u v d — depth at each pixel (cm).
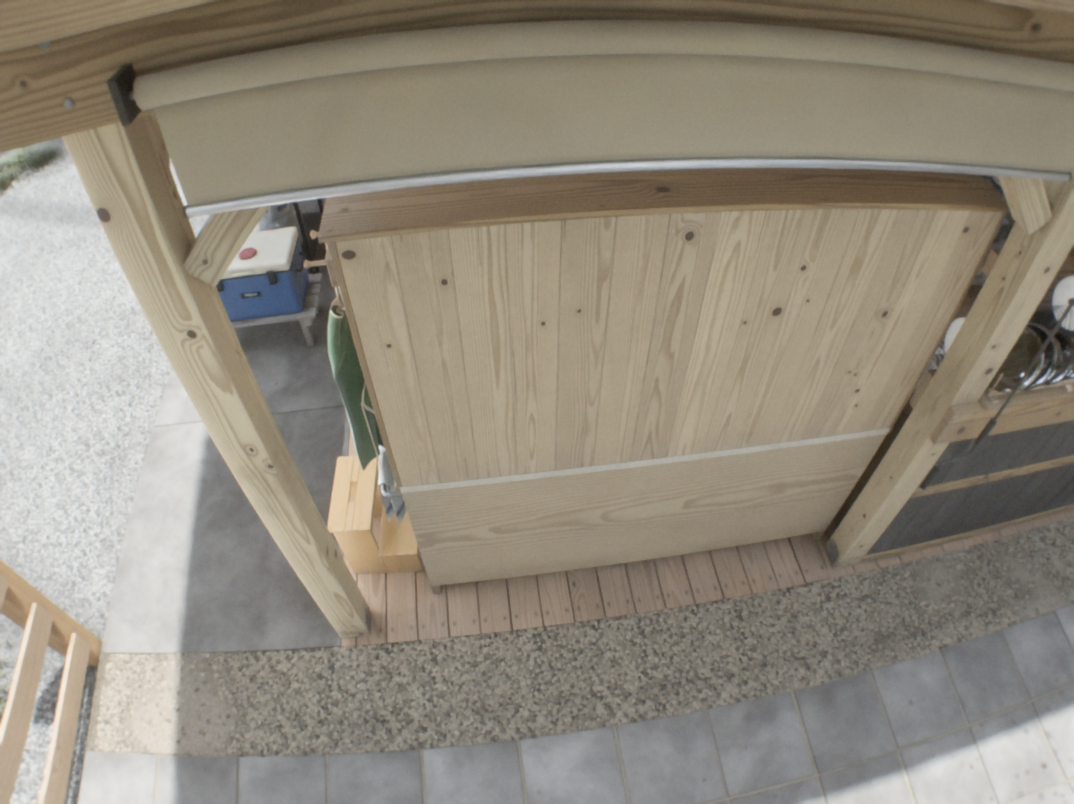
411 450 216.4
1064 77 105.0
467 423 209.8
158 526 320.5
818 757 245.8
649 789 241.2
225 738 250.1
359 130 108.0
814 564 308.2
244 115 101.7
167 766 238.5
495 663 279.0
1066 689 252.7
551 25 94.9
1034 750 235.6
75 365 402.5
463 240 157.3
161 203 120.1
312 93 101.2
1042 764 230.9
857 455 260.5
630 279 173.8
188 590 296.8
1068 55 108.4
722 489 263.7
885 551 302.1
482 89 105.8
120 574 300.2
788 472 261.7
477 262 162.9
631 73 106.7
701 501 268.5
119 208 114.9
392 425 205.5
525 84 106.1
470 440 216.6
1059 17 102.0
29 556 303.2
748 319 191.1
